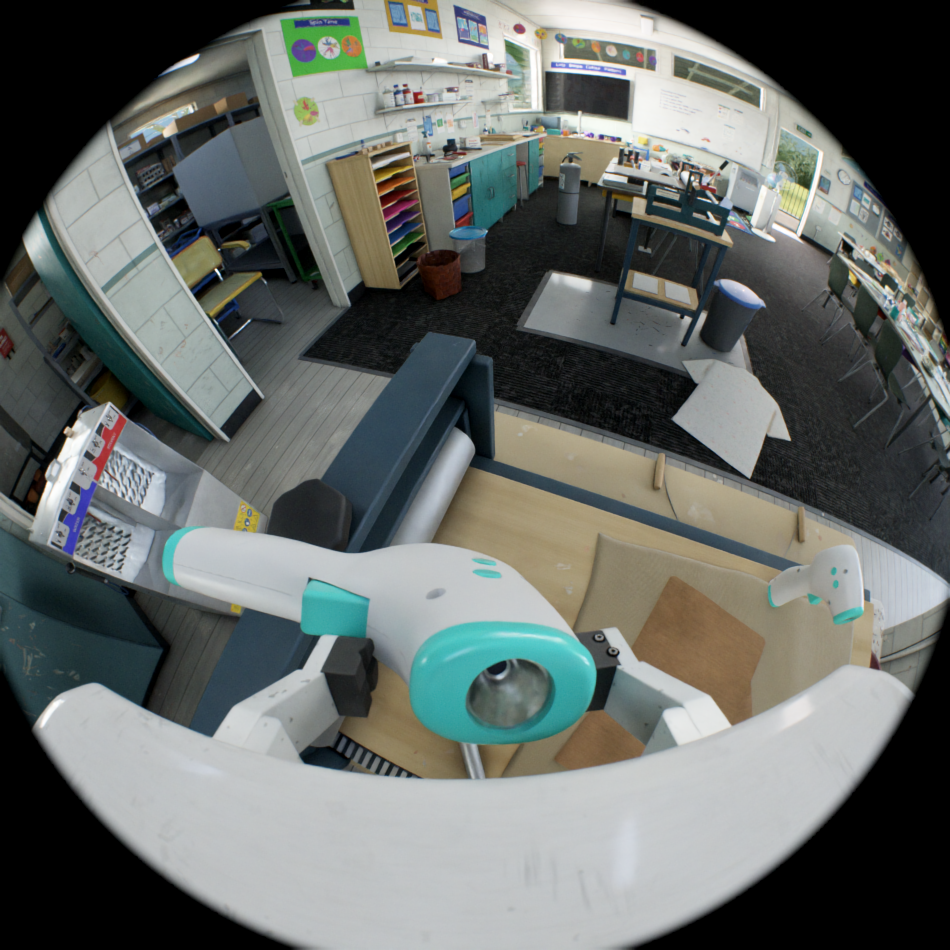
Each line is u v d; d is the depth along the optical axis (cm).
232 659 19.7
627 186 149.9
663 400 147.2
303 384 176.3
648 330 175.2
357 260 201.1
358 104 128.7
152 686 94.2
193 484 96.2
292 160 122.4
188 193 180.4
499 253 238.5
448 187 181.4
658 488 49.6
